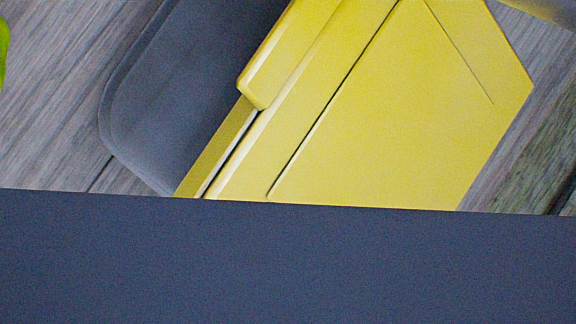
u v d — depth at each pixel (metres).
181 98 0.458
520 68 0.468
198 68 0.458
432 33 0.421
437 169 0.451
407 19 0.410
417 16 0.413
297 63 0.386
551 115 0.673
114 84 0.434
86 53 0.421
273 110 0.385
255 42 0.473
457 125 0.450
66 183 0.435
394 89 0.418
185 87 0.457
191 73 0.457
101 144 0.439
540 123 0.630
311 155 0.401
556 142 0.666
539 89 0.618
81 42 0.418
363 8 0.396
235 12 0.461
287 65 0.383
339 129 0.406
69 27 0.412
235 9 0.461
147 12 0.433
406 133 0.431
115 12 0.423
